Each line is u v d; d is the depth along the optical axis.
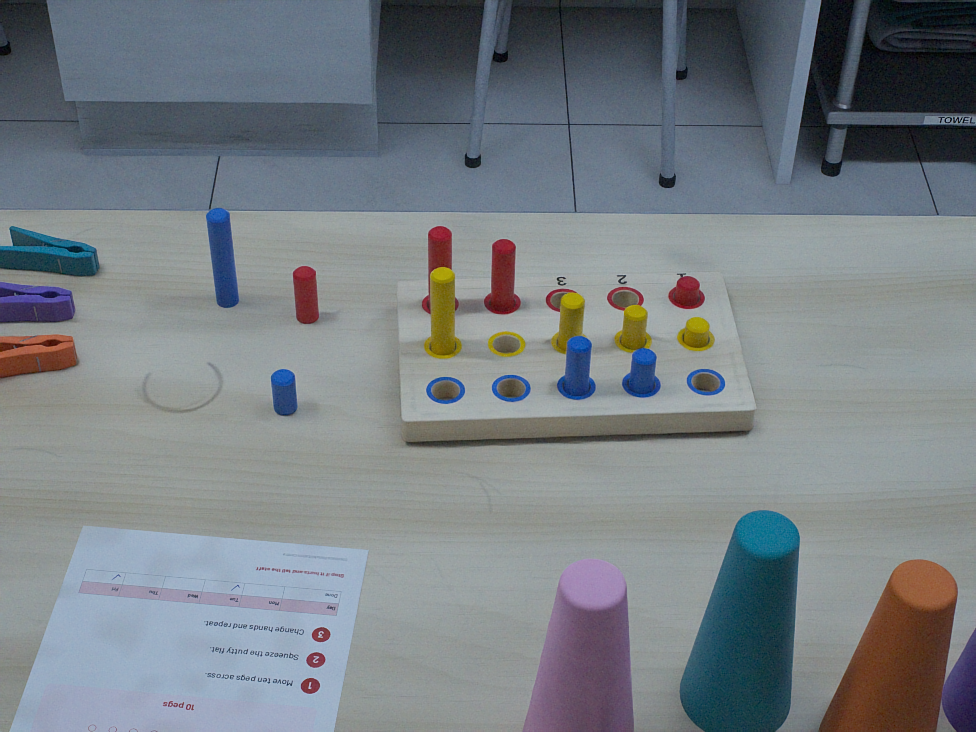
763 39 2.914
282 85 2.664
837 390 1.366
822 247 1.502
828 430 1.332
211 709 1.128
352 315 1.425
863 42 2.649
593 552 1.236
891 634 1.009
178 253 1.482
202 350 1.389
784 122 2.723
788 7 2.692
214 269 1.403
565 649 1.010
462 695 1.140
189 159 2.826
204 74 2.648
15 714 1.122
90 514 1.255
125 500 1.266
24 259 1.453
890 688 1.031
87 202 2.735
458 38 3.116
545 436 1.316
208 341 1.398
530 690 1.144
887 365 1.389
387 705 1.133
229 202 2.741
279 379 1.315
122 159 2.823
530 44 3.105
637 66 3.057
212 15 2.575
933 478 1.296
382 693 1.140
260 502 1.266
